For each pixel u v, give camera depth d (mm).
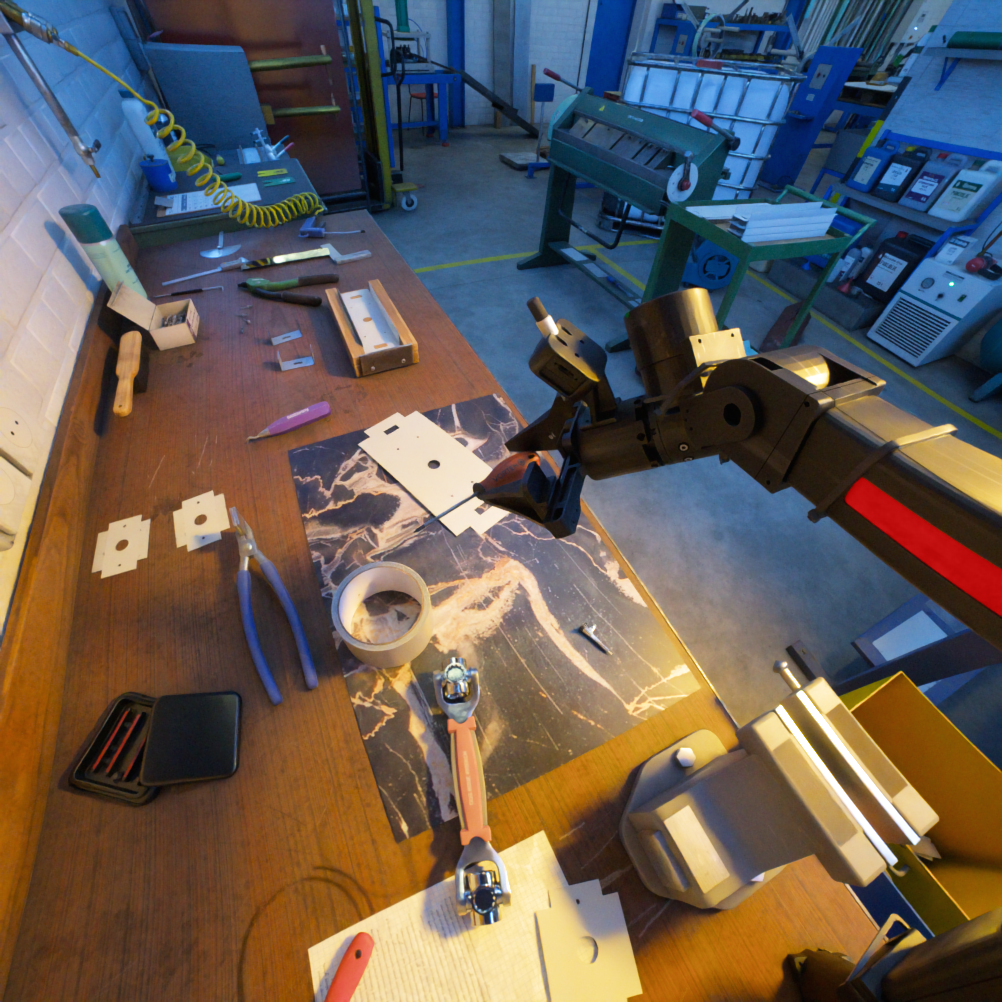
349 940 352
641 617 559
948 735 938
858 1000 272
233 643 514
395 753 452
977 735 1295
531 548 615
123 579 554
